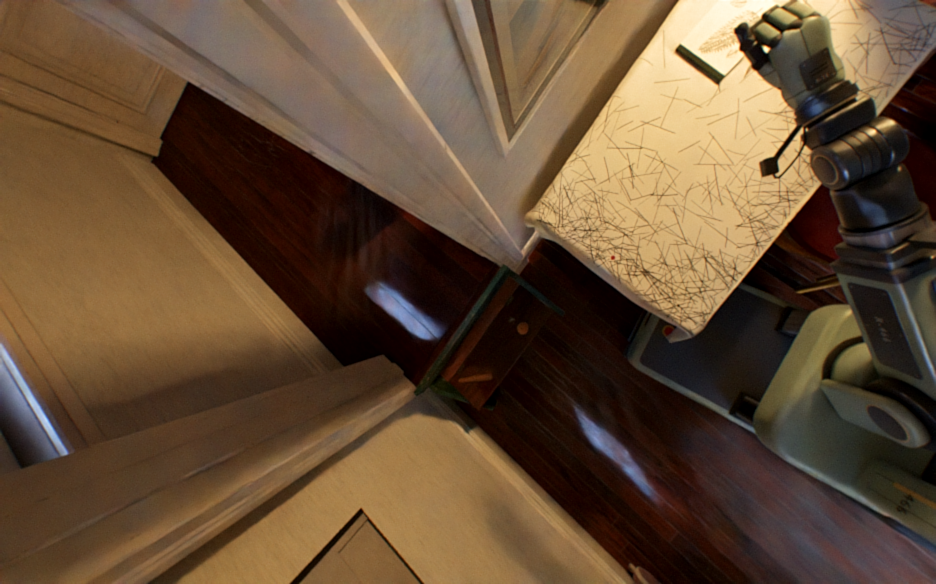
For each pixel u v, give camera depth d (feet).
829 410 2.164
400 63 1.118
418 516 3.492
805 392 2.202
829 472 2.154
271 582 2.232
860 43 2.593
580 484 5.418
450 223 2.157
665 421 5.108
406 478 3.824
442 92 1.384
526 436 5.681
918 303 1.485
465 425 5.645
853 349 2.082
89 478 1.576
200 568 2.058
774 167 1.668
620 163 3.047
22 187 3.599
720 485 4.885
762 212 2.735
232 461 2.070
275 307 4.762
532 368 5.689
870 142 1.417
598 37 2.435
